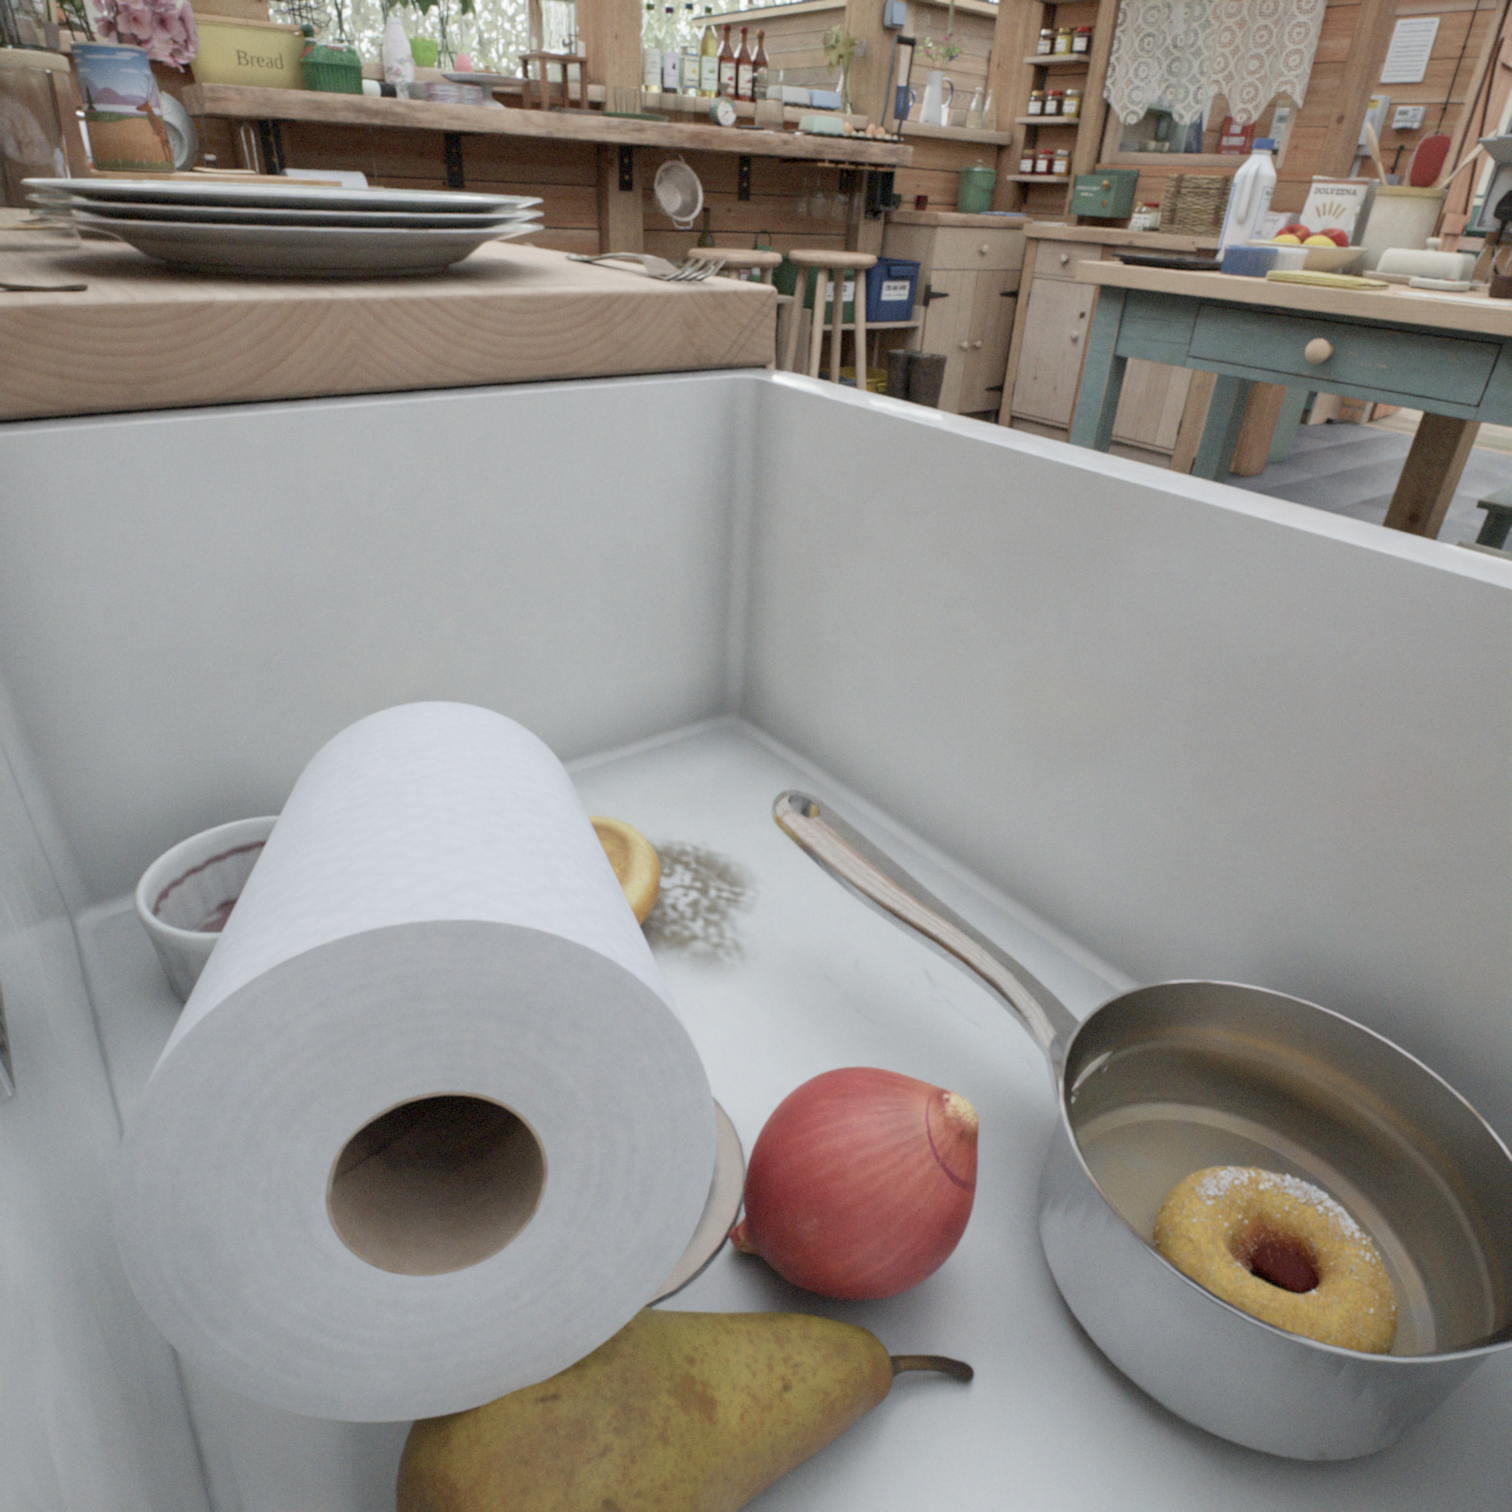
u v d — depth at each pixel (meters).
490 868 0.230
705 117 3.768
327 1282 0.209
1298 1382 0.263
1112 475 0.403
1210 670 0.390
